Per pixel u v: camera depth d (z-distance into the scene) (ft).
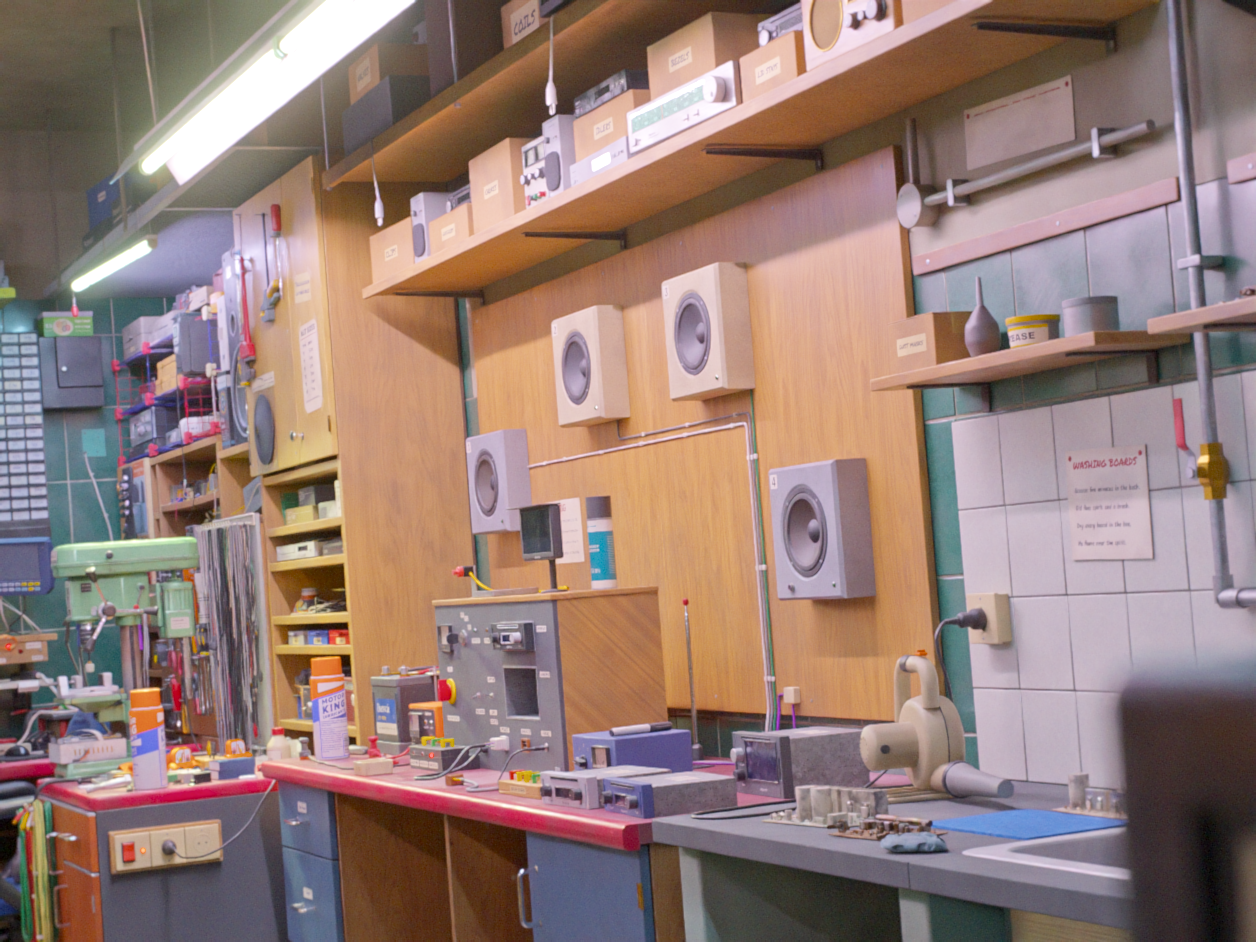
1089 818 10.060
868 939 11.695
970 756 12.439
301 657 21.301
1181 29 10.336
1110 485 11.107
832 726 13.859
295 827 17.730
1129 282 10.926
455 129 17.172
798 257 13.798
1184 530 10.629
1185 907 0.798
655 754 13.621
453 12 16.382
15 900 20.758
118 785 18.327
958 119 12.220
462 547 19.367
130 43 23.240
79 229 27.198
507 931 14.720
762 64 12.413
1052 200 11.469
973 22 10.713
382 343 19.196
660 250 15.589
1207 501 10.457
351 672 19.803
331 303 19.033
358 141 18.425
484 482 18.452
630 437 16.167
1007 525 11.969
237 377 22.229
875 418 13.057
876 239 12.944
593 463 16.845
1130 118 10.854
